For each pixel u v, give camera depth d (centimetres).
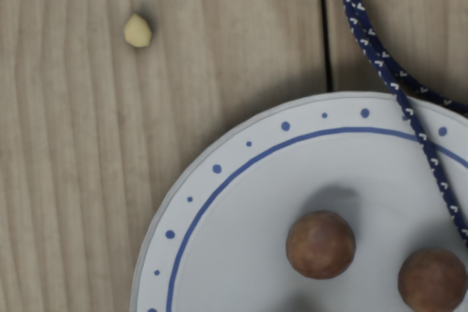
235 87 42.9
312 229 39.9
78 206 42.9
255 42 42.9
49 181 42.9
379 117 41.3
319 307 42.2
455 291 39.8
